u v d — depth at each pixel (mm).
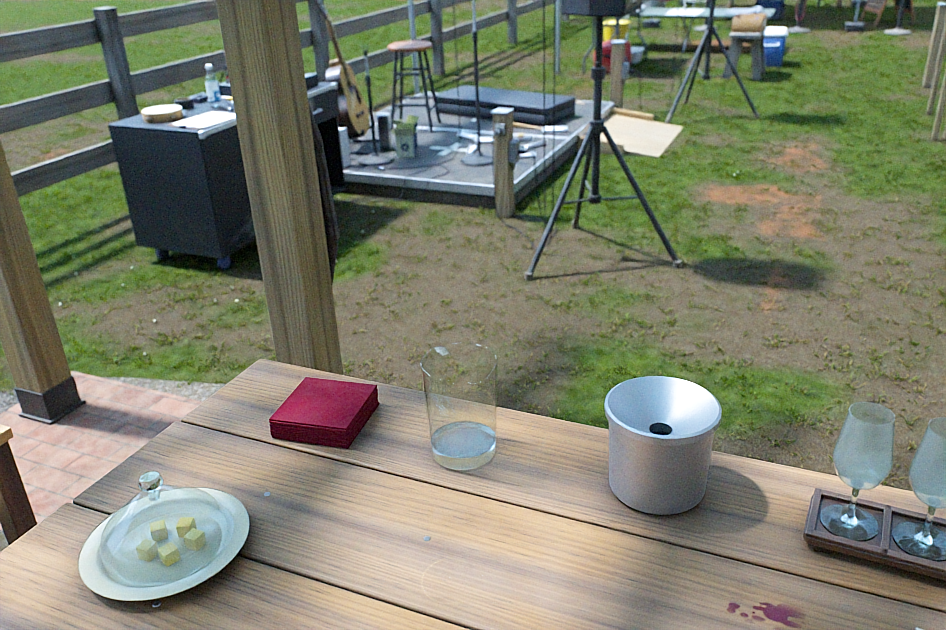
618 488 1053
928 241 4362
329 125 5053
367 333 3663
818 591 917
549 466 1137
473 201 5109
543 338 3560
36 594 959
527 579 950
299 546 1014
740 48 8505
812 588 922
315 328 2392
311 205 2282
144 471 1163
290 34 2087
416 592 939
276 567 991
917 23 11121
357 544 1013
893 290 3851
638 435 981
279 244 2273
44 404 3063
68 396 3154
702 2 14067
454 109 6682
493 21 10407
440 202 5207
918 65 8587
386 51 8137
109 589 939
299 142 2189
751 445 2817
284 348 2438
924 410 2965
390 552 998
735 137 6347
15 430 3063
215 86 4380
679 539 999
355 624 901
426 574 963
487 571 964
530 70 9159
